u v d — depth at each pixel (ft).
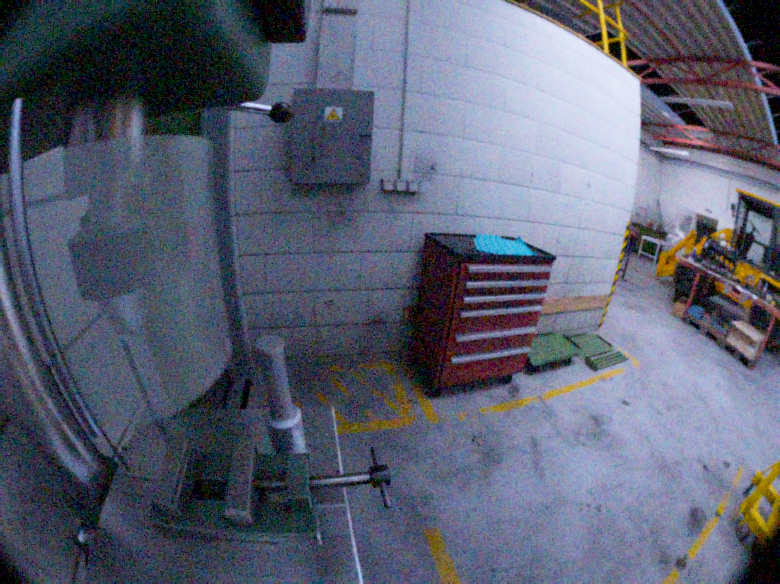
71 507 0.493
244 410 1.152
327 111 4.386
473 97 5.121
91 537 0.697
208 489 0.777
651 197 24.512
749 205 8.221
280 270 5.781
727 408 4.053
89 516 0.512
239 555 0.572
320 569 0.580
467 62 4.779
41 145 0.324
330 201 5.466
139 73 0.236
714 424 3.784
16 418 0.349
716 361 6.264
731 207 8.276
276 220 5.383
